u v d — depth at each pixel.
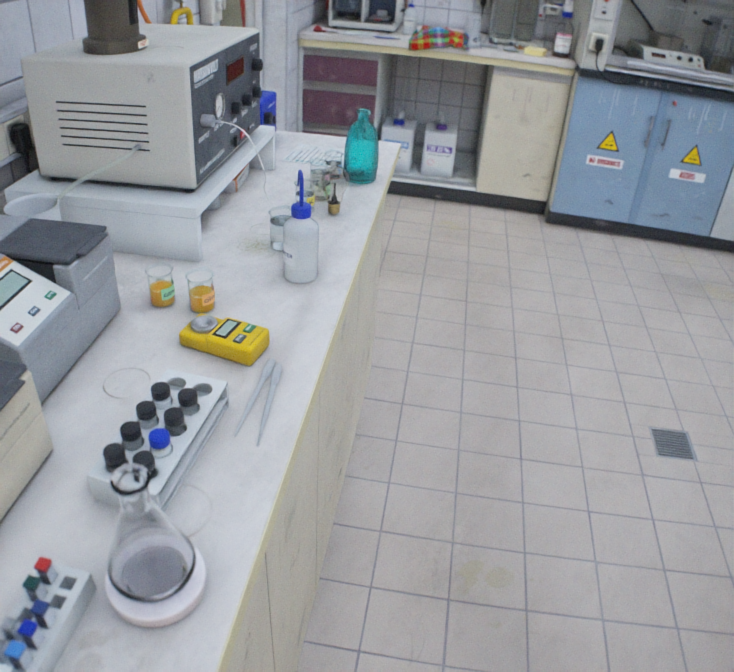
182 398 0.737
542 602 1.598
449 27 3.756
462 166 3.934
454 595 1.608
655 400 2.321
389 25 3.391
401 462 1.998
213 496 0.700
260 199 1.380
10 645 0.481
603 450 2.086
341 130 3.555
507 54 3.157
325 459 1.329
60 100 1.051
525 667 1.445
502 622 1.546
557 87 3.228
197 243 1.113
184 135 1.056
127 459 0.683
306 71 3.400
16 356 0.733
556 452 2.068
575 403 2.283
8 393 0.617
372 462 1.990
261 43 3.075
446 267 3.070
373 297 1.924
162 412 0.749
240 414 0.815
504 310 2.780
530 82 3.239
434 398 2.264
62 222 0.905
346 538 1.743
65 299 0.821
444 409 2.219
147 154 1.086
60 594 0.551
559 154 3.384
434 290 2.883
